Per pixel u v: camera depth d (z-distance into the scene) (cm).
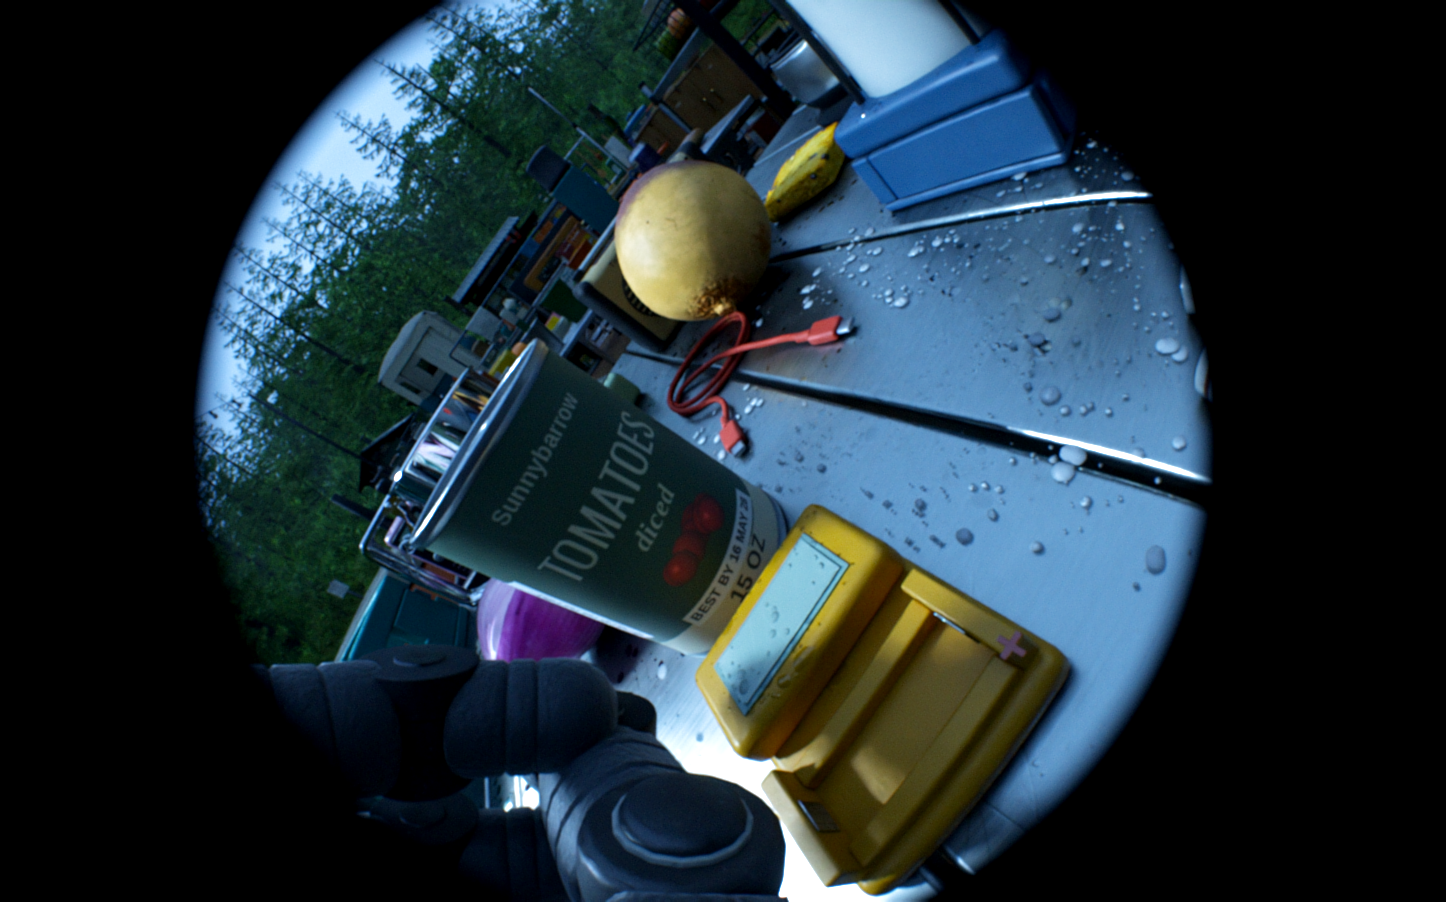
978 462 12.6
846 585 10.9
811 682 10.8
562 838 5.8
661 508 13.6
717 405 27.6
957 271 17.3
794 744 11.0
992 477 12.0
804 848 8.2
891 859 7.8
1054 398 11.6
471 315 624.7
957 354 15.2
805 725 11.1
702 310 30.4
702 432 27.3
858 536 11.5
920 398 15.6
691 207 25.8
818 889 9.3
